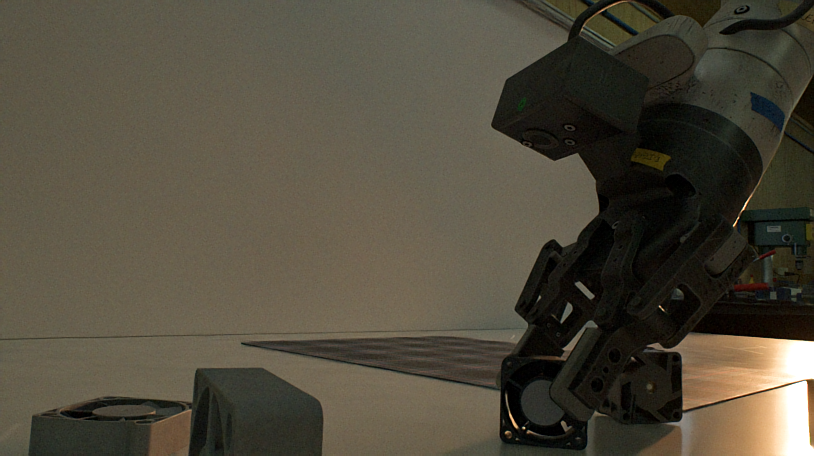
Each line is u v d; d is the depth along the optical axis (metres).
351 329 0.986
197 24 0.826
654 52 0.323
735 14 0.370
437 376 0.512
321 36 0.969
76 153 0.716
